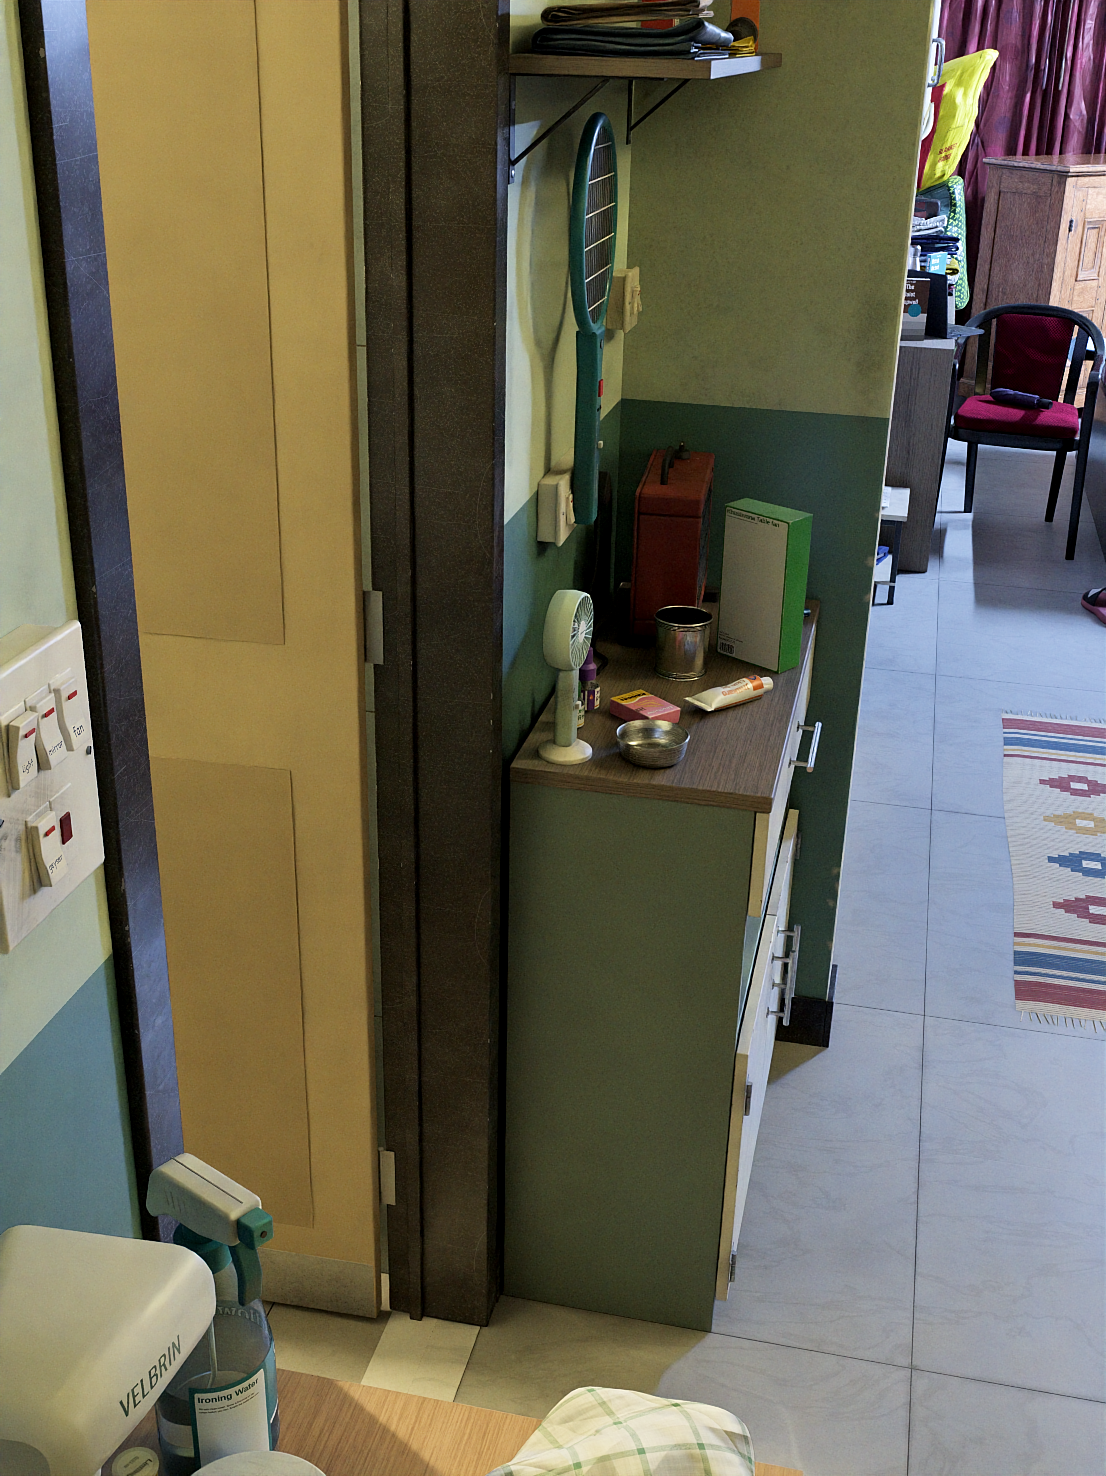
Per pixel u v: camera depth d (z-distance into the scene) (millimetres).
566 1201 2243
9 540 839
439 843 1976
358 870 1978
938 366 5224
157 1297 742
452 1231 2219
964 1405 2169
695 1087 2120
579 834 2008
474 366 1729
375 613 1868
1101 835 3724
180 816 1991
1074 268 7296
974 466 6098
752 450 2528
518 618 2012
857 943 3264
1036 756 4122
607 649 2365
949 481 6641
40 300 842
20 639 839
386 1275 2367
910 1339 2277
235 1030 2109
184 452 1798
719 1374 2209
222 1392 948
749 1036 2122
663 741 2052
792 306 2428
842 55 2276
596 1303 2305
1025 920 3360
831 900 2809
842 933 3298
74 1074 978
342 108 1621
